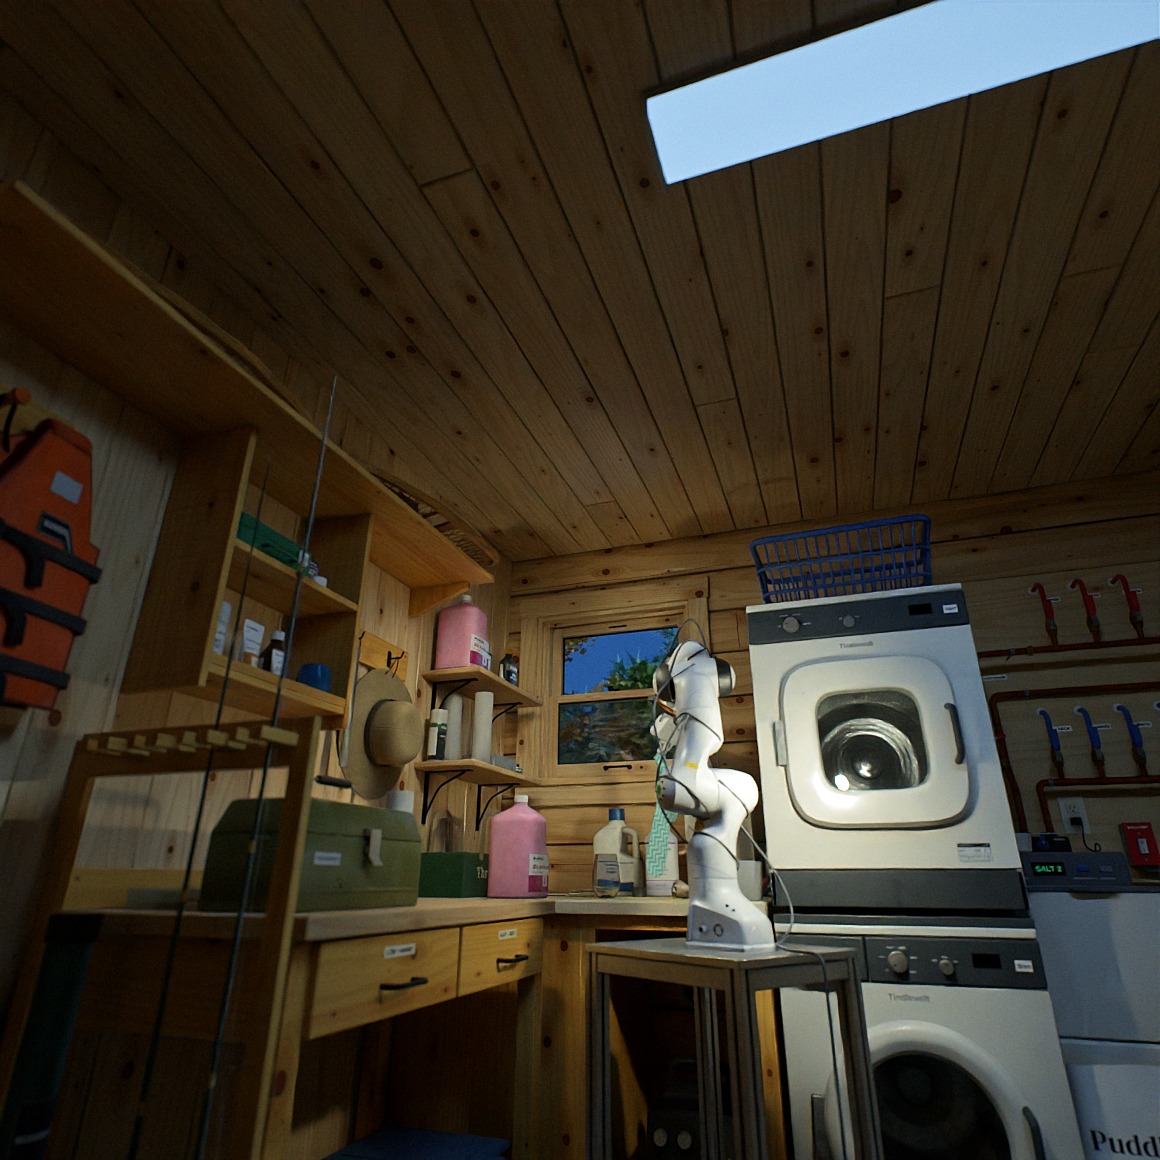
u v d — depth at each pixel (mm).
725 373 2107
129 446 1519
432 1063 2027
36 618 1203
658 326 1930
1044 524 2673
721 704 2820
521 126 1418
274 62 1309
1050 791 2315
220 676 1428
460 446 2467
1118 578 2420
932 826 1817
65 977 1090
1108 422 2326
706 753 1728
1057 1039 1591
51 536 1239
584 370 2101
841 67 1259
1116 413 2282
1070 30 1203
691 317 1898
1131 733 2249
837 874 1852
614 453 2505
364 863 1357
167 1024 1133
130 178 1526
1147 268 1742
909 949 1736
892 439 2420
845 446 2460
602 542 3167
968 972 1682
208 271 1759
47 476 1242
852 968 1528
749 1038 1294
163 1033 1130
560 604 3181
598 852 2506
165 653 1423
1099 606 2461
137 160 1488
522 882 2104
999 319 1901
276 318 1906
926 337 1965
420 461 2557
